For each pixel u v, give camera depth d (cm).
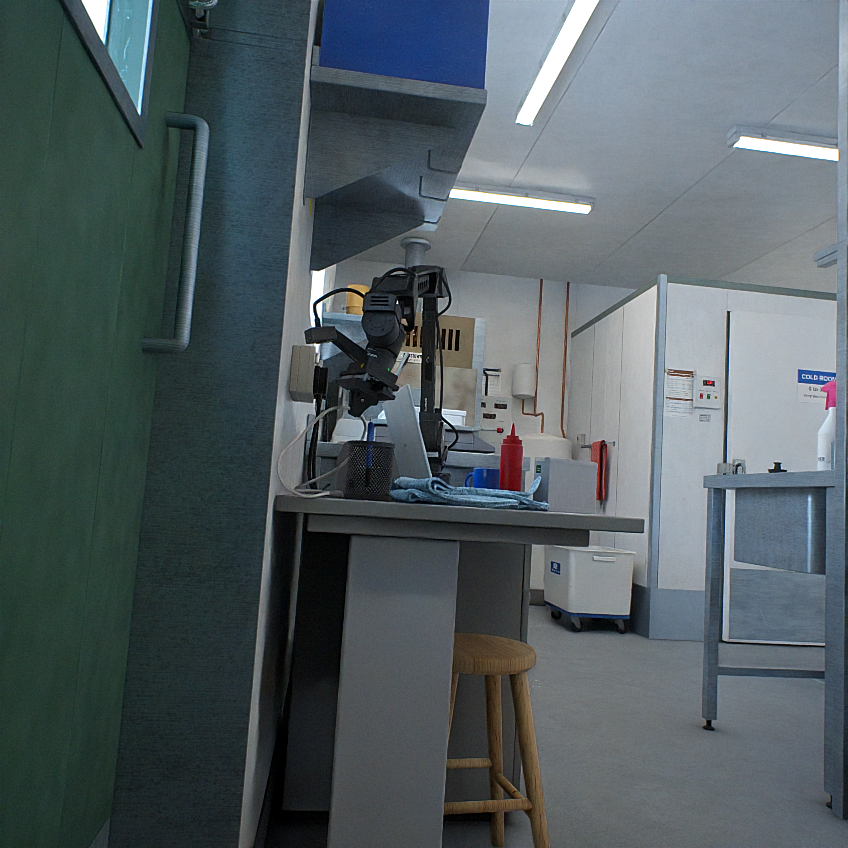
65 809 74.5
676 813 180.6
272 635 134.1
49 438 62.7
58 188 60.5
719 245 516.3
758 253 526.9
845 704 186.2
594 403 549.6
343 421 313.0
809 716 279.4
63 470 66.6
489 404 560.1
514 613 172.1
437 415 175.3
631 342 488.6
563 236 518.5
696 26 286.9
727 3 272.9
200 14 98.9
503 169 420.5
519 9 283.7
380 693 113.8
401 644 114.9
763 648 421.0
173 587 96.5
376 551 115.6
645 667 348.5
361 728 112.9
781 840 169.2
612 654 374.8
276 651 151.6
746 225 478.1
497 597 171.9
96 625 80.1
